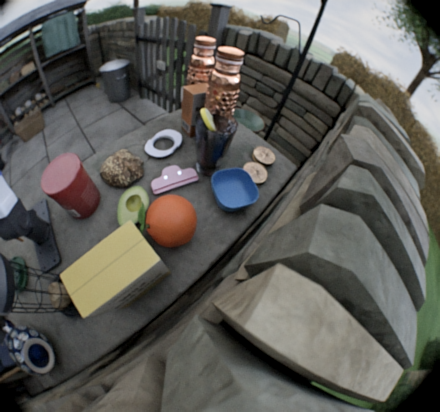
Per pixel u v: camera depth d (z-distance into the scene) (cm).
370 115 22.8
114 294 14.5
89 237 32.2
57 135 145.9
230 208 36.0
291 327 6.3
